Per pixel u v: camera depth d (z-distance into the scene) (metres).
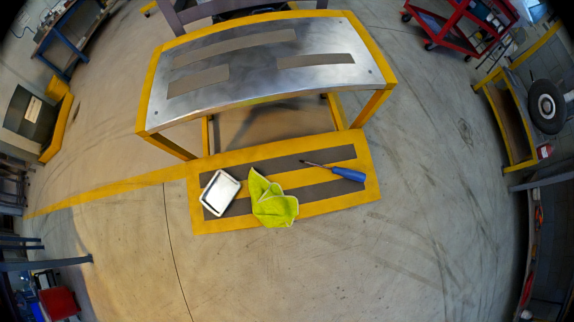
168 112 0.309
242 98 0.312
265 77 0.321
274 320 0.645
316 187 0.521
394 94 0.861
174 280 0.672
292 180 0.525
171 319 0.623
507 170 0.720
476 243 0.685
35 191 0.723
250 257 0.705
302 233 0.726
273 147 0.544
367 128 0.816
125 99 0.875
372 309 0.647
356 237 0.720
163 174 0.772
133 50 0.989
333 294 0.670
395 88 0.870
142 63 0.939
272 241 0.719
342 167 0.533
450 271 0.663
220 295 0.667
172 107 0.311
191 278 0.679
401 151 0.795
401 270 0.683
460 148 0.804
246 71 0.324
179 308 0.641
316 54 0.333
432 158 0.789
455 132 0.825
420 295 0.647
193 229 0.496
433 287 0.651
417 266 0.683
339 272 0.691
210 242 0.715
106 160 0.790
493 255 0.653
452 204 0.739
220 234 0.723
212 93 0.315
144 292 0.646
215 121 0.823
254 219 0.504
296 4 1.031
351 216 0.738
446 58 0.970
